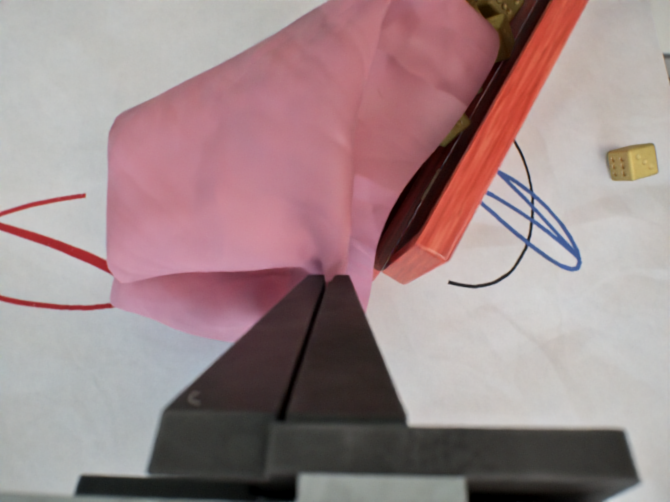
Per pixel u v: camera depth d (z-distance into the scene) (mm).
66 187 236
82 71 250
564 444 67
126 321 222
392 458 67
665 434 223
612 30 274
